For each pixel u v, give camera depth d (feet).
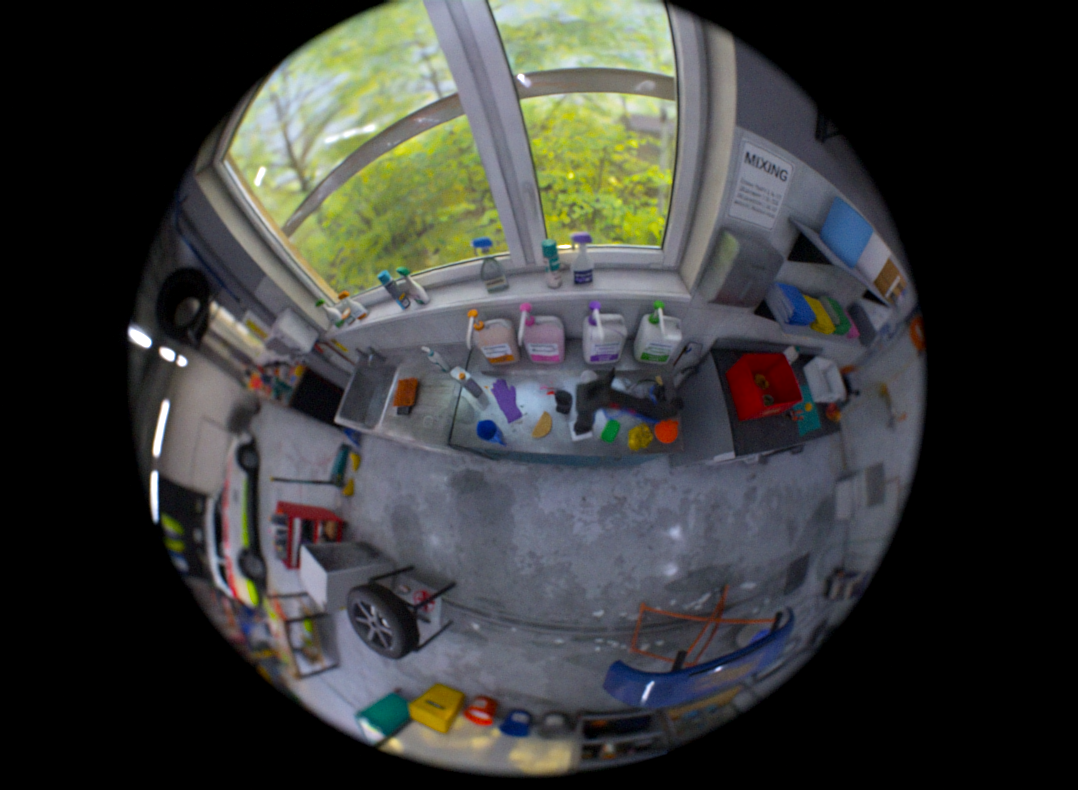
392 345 4.595
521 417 3.487
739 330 2.777
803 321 1.328
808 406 2.006
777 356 2.289
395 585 4.394
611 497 4.992
